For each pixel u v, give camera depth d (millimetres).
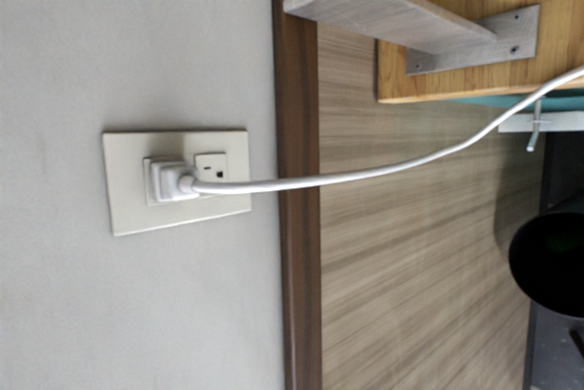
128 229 245
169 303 277
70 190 223
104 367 249
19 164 204
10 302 209
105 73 229
